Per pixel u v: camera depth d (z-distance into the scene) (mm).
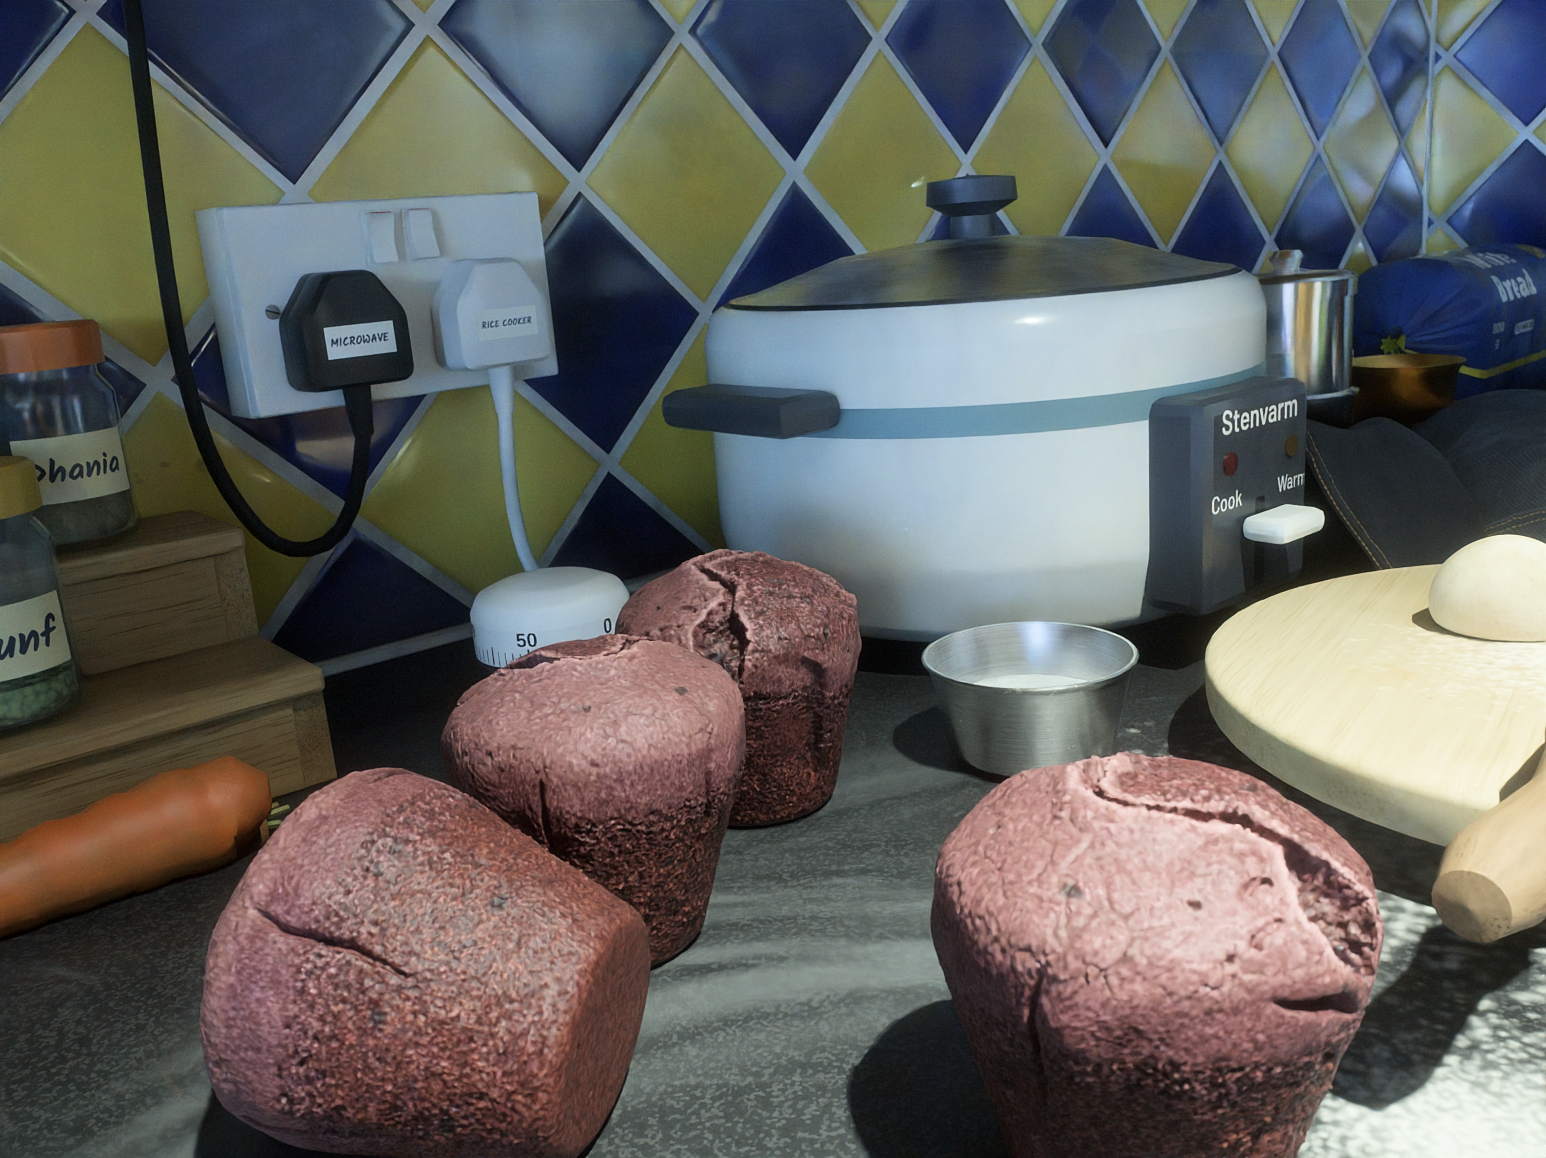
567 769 318
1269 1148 231
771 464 561
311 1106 255
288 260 559
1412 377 790
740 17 727
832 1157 277
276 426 599
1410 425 781
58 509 492
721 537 772
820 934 364
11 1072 330
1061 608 533
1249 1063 215
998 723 439
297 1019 252
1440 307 1022
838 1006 330
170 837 416
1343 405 724
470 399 658
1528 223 1192
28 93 520
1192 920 215
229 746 473
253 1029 253
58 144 528
